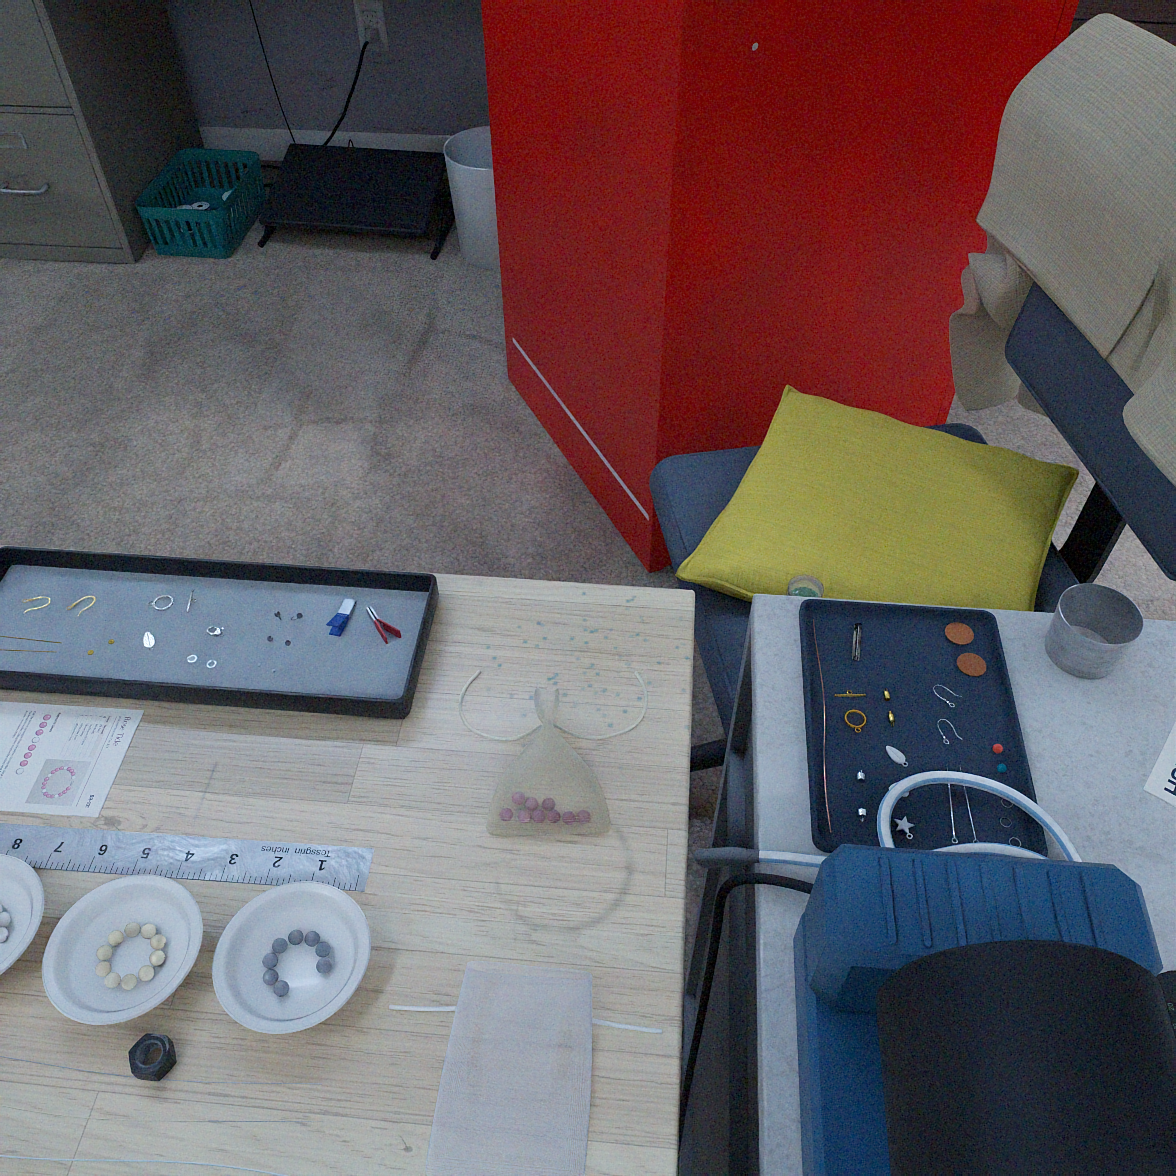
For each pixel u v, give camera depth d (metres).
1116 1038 0.359
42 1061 0.512
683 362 1.464
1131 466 1.020
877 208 1.430
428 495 1.900
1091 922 0.451
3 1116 0.495
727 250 1.361
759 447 1.305
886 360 1.665
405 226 2.393
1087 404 1.075
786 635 0.696
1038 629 0.699
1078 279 1.055
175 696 0.646
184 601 0.705
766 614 0.708
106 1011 0.514
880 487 1.155
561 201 1.574
